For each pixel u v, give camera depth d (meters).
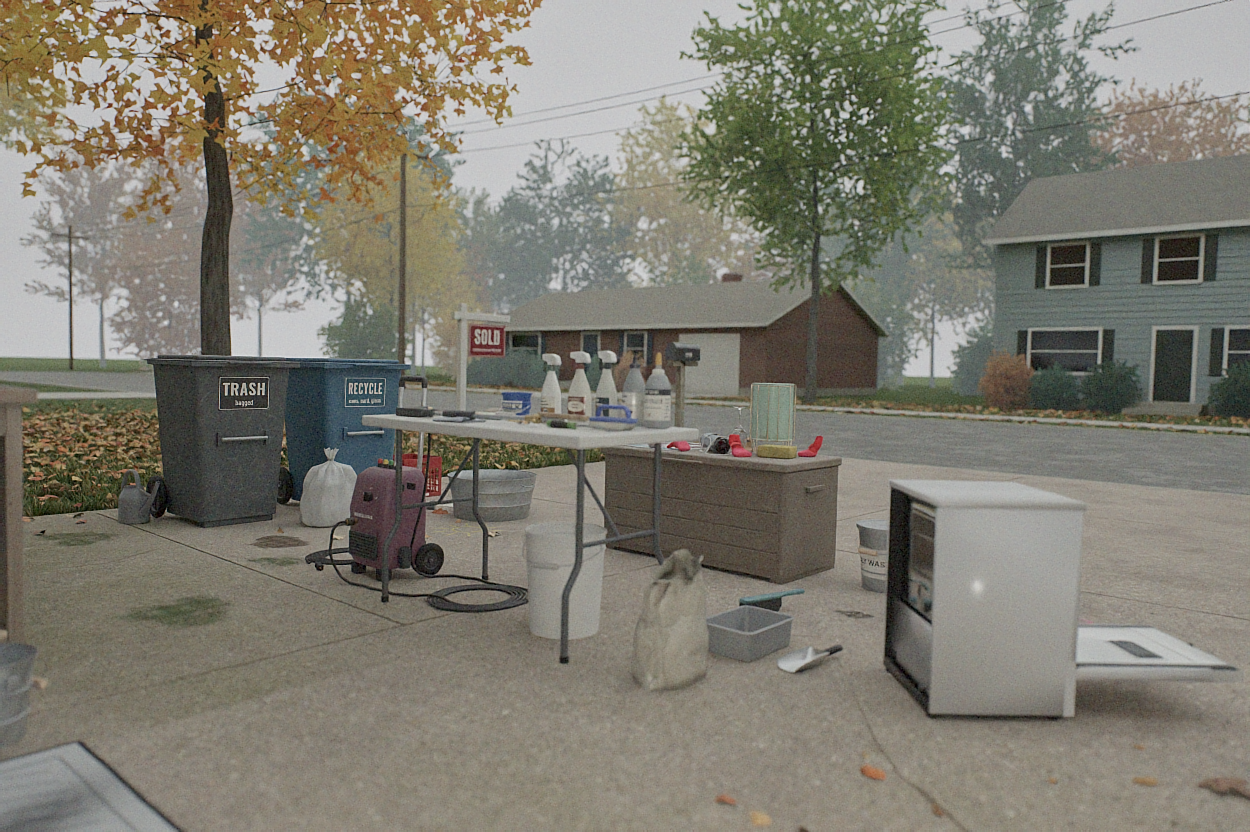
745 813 1.892
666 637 2.597
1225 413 22.711
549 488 6.834
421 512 3.811
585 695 2.551
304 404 5.570
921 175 25.833
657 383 3.089
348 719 2.343
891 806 1.937
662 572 2.708
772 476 3.930
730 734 2.300
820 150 25.380
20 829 1.755
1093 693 2.657
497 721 2.351
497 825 1.821
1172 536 5.339
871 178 25.881
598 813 1.879
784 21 27.220
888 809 1.923
